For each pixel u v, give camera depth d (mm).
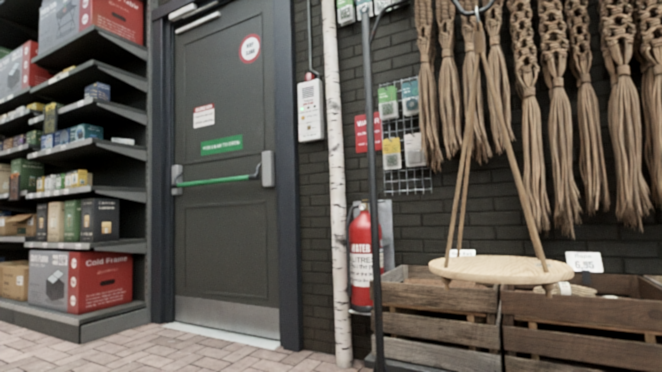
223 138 2307
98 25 2365
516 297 996
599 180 1193
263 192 2112
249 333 2107
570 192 1193
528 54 1283
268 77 2140
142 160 2624
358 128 1785
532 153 1253
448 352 1078
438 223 1567
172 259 2471
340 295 1671
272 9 2127
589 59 1228
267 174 2043
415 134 1555
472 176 1506
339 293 1673
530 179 1258
